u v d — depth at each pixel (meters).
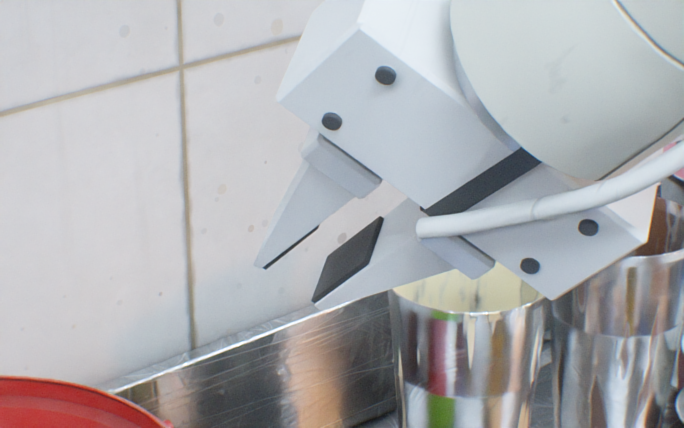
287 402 1.103
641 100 0.423
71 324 0.981
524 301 1.029
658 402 1.083
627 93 0.421
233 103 1.009
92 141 0.948
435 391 0.978
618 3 0.410
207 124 1.001
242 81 1.008
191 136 0.996
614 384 1.062
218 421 1.066
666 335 1.054
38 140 0.923
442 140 0.472
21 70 0.901
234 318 1.068
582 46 0.418
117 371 1.017
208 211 1.024
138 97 0.960
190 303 1.039
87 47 0.925
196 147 1.001
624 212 0.480
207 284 1.043
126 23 0.937
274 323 1.081
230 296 1.059
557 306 1.066
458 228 0.484
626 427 1.079
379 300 1.130
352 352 1.129
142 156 0.976
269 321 1.084
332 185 0.509
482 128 0.464
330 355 1.116
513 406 0.988
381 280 0.537
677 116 0.431
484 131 0.465
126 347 1.015
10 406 0.854
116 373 1.017
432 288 1.042
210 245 1.034
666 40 0.408
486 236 0.496
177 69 0.972
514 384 0.980
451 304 1.050
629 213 0.481
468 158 0.474
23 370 0.968
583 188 0.459
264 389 1.084
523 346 0.970
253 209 1.048
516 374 0.977
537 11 0.423
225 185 1.026
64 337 0.981
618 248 0.485
